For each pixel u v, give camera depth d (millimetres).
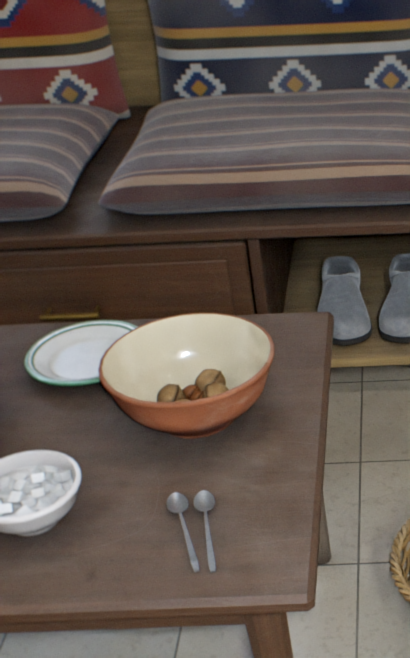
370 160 1651
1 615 909
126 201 1644
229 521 995
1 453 1097
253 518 997
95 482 1051
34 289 1700
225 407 1049
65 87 2003
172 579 931
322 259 2153
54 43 1955
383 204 1686
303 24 1944
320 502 1023
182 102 1908
